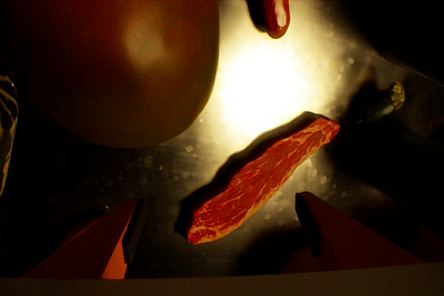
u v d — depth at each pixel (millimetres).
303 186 362
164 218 321
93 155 281
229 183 317
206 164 317
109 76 171
